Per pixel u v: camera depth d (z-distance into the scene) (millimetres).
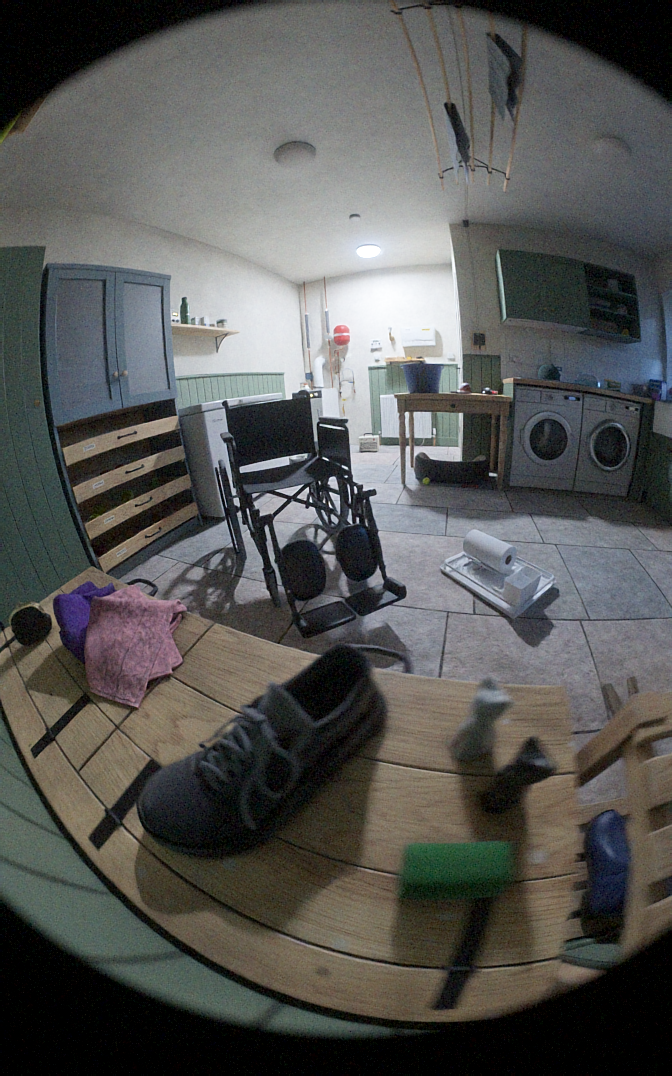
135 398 1332
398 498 2221
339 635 1013
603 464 1882
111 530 1603
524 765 141
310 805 196
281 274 3081
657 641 666
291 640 998
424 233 2126
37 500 826
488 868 93
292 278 3282
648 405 1522
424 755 242
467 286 2135
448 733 263
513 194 1174
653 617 774
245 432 1329
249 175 1046
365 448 3787
